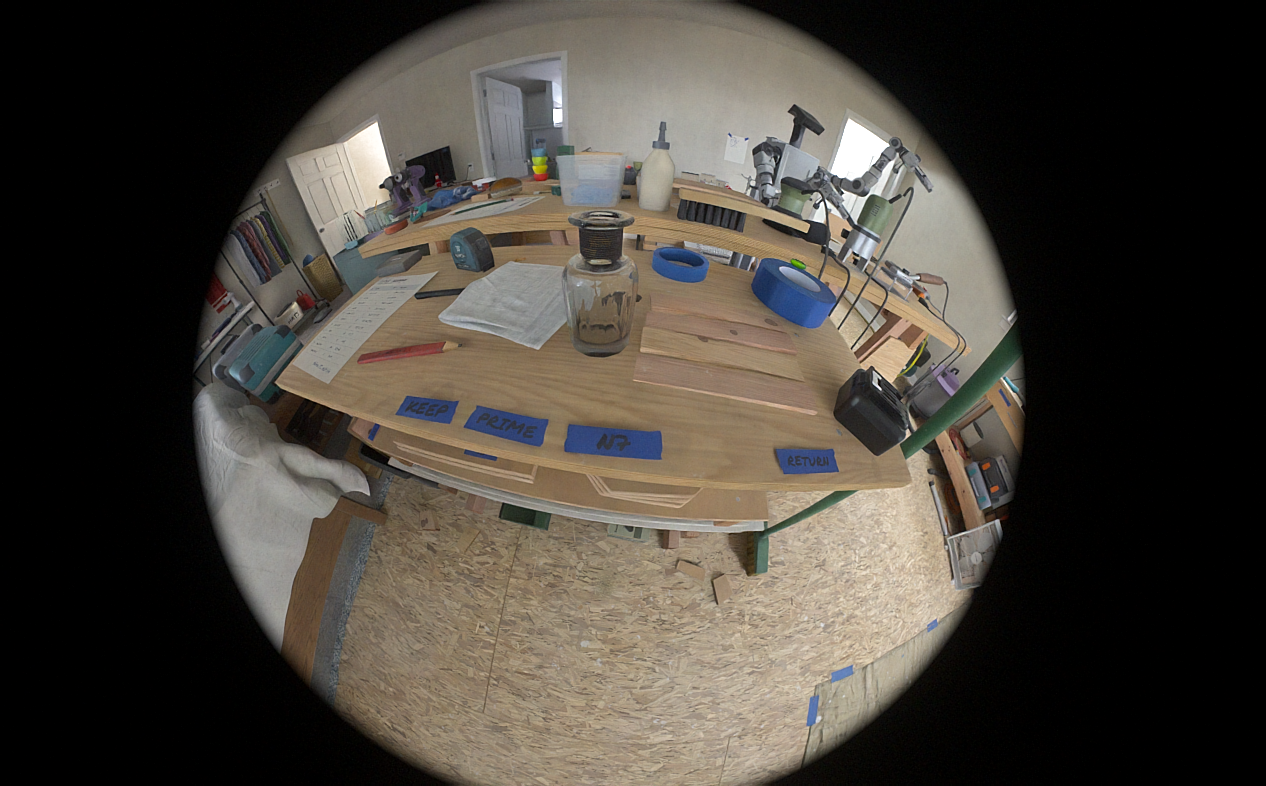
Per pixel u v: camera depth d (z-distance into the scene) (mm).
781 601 651
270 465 282
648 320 284
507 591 692
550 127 2917
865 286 364
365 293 363
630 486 386
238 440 245
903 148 327
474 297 303
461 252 338
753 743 302
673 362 242
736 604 669
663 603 691
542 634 611
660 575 752
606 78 1193
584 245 169
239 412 350
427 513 793
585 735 381
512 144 2136
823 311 282
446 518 825
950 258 811
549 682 504
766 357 255
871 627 482
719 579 718
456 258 355
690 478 175
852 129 1356
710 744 332
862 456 181
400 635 507
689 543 821
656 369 236
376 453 779
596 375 232
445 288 340
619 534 748
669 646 594
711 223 407
